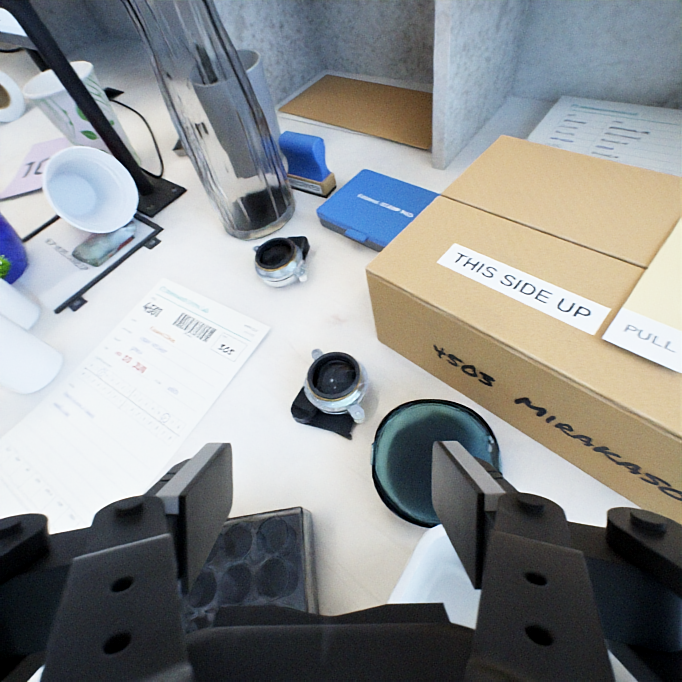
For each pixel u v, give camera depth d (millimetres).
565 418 188
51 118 425
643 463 171
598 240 202
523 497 75
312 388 244
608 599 66
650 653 65
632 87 367
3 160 595
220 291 345
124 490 255
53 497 259
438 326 210
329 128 471
